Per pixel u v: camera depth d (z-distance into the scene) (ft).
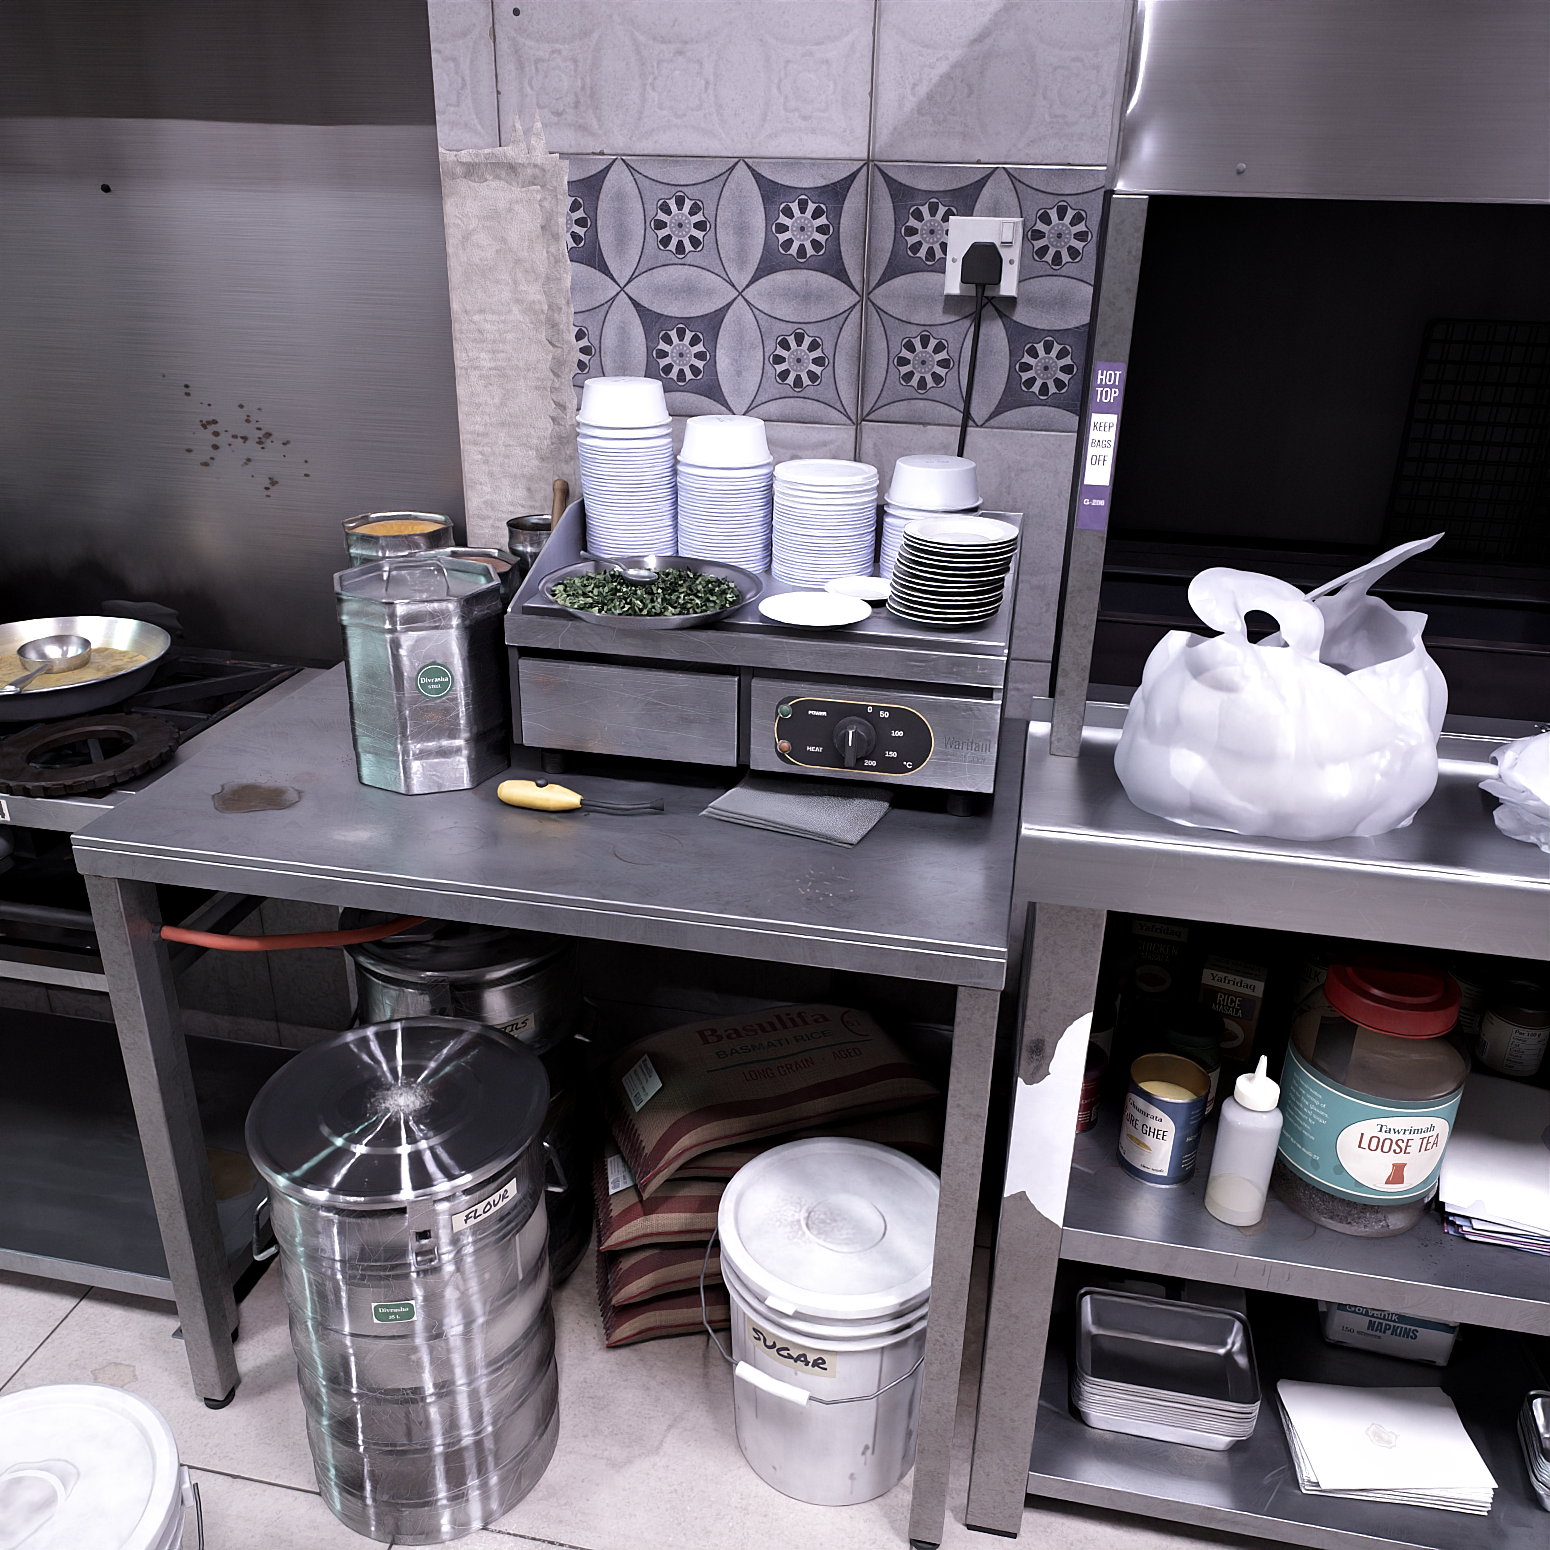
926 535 4.746
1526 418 5.008
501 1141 4.696
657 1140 5.610
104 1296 6.243
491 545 6.005
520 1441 5.212
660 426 5.262
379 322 5.791
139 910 4.757
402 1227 4.513
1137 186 3.678
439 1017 5.350
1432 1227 4.668
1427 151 3.512
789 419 5.486
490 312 5.587
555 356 5.596
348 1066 5.072
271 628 6.505
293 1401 5.732
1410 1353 5.624
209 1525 5.198
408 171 5.510
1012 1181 4.527
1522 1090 5.239
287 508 6.230
